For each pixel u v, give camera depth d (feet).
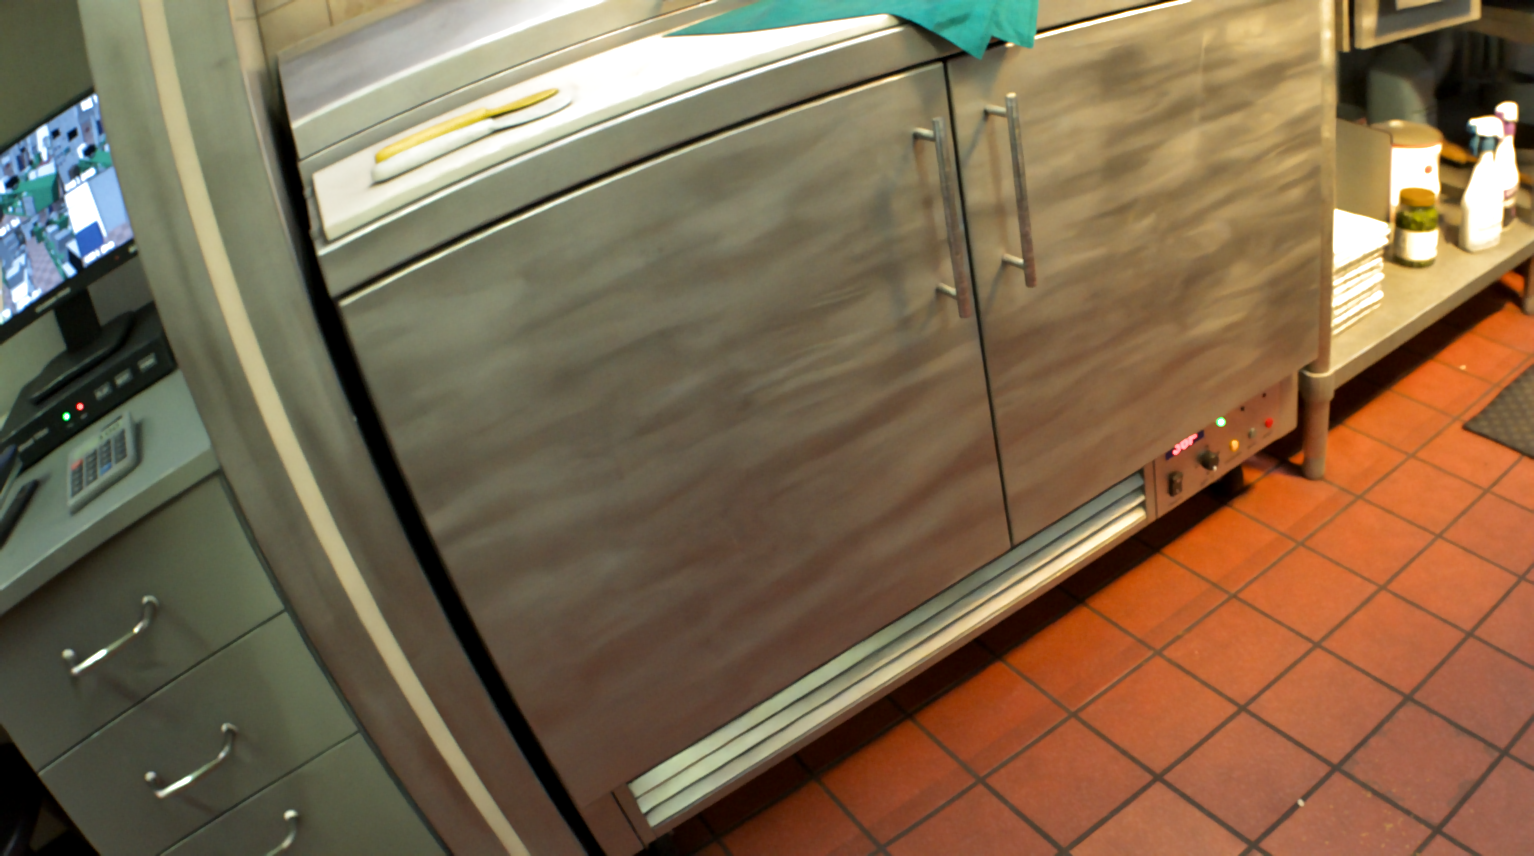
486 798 2.859
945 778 4.369
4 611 1.789
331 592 2.302
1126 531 4.876
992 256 3.572
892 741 4.556
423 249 2.227
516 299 2.477
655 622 3.148
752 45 2.808
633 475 2.922
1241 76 4.076
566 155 2.418
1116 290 4.049
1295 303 4.902
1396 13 4.697
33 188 2.257
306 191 2.511
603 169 2.508
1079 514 4.641
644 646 3.147
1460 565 5.207
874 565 3.716
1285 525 5.592
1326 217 5.027
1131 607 5.172
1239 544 5.496
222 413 1.934
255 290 1.914
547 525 2.768
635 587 3.054
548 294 2.540
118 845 2.272
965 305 3.385
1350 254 5.641
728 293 2.935
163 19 1.479
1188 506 5.791
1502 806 3.973
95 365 2.632
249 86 1.909
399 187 2.171
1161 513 5.011
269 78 3.343
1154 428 4.517
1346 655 4.780
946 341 3.574
